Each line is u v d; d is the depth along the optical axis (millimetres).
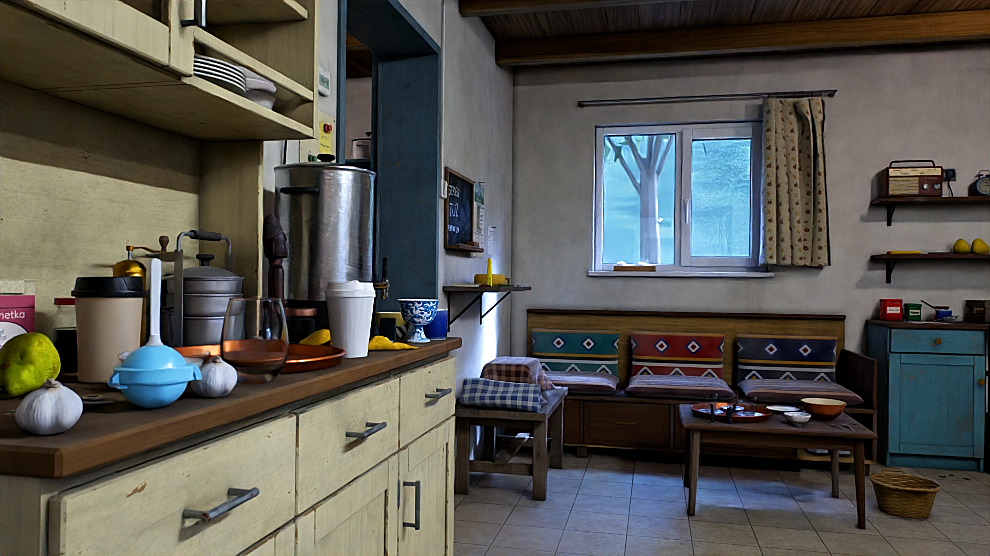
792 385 3924
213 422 791
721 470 3839
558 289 4760
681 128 4661
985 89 4204
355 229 1609
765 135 4340
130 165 1299
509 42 4259
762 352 4313
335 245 1580
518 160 4824
